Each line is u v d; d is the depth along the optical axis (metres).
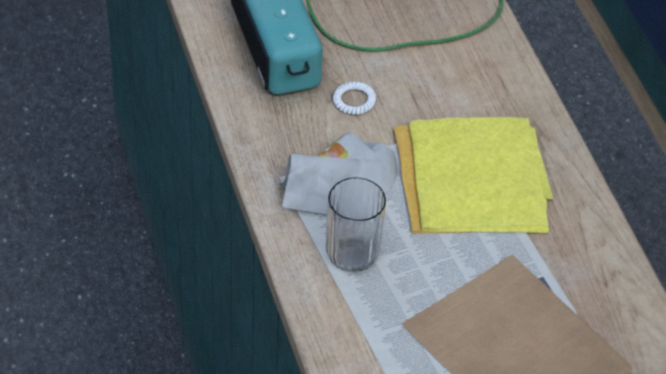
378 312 1.930
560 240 2.013
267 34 2.113
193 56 2.194
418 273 1.970
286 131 2.112
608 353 1.902
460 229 2.011
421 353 1.894
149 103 2.780
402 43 2.218
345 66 2.192
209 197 2.371
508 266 1.980
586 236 2.019
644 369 1.891
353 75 2.182
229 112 2.129
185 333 2.927
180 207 2.670
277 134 2.108
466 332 1.914
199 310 2.699
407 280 1.962
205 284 2.577
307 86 2.143
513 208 2.031
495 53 2.221
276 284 1.952
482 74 2.194
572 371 1.884
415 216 2.020
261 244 1.990
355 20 2.251
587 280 1.974
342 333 1.909
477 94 2.169
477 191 2.041
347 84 2.157
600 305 1.950
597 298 1.957
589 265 1.989
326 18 2.251
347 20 2.251
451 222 2.015
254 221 2.013
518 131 2.112
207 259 2.506
